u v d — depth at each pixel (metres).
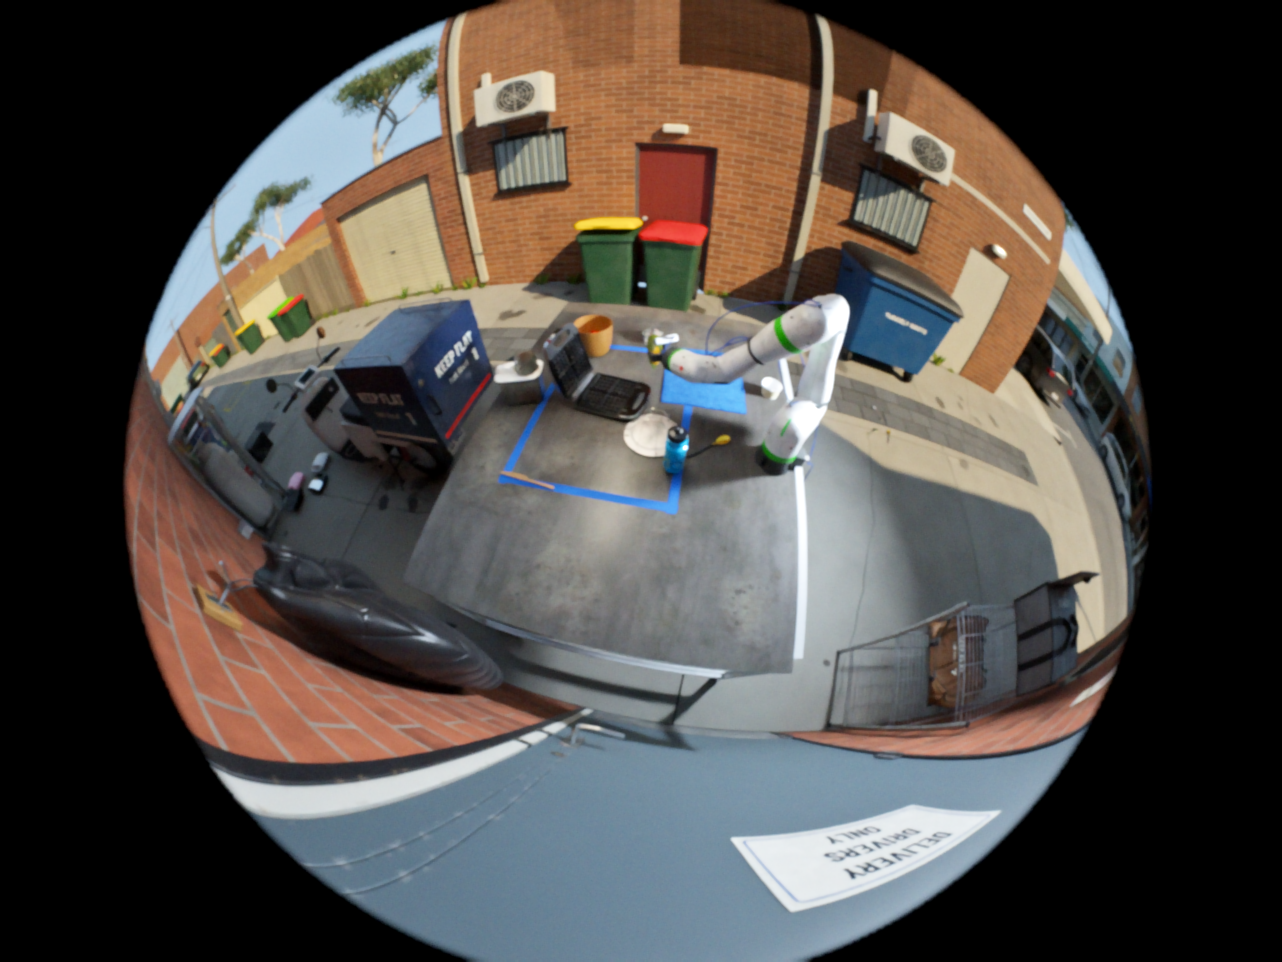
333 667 0.404
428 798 0.182
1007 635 1.448
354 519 2.103
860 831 0.178
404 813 0.134
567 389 1.362
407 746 0.279
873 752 0.628
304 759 0.107
